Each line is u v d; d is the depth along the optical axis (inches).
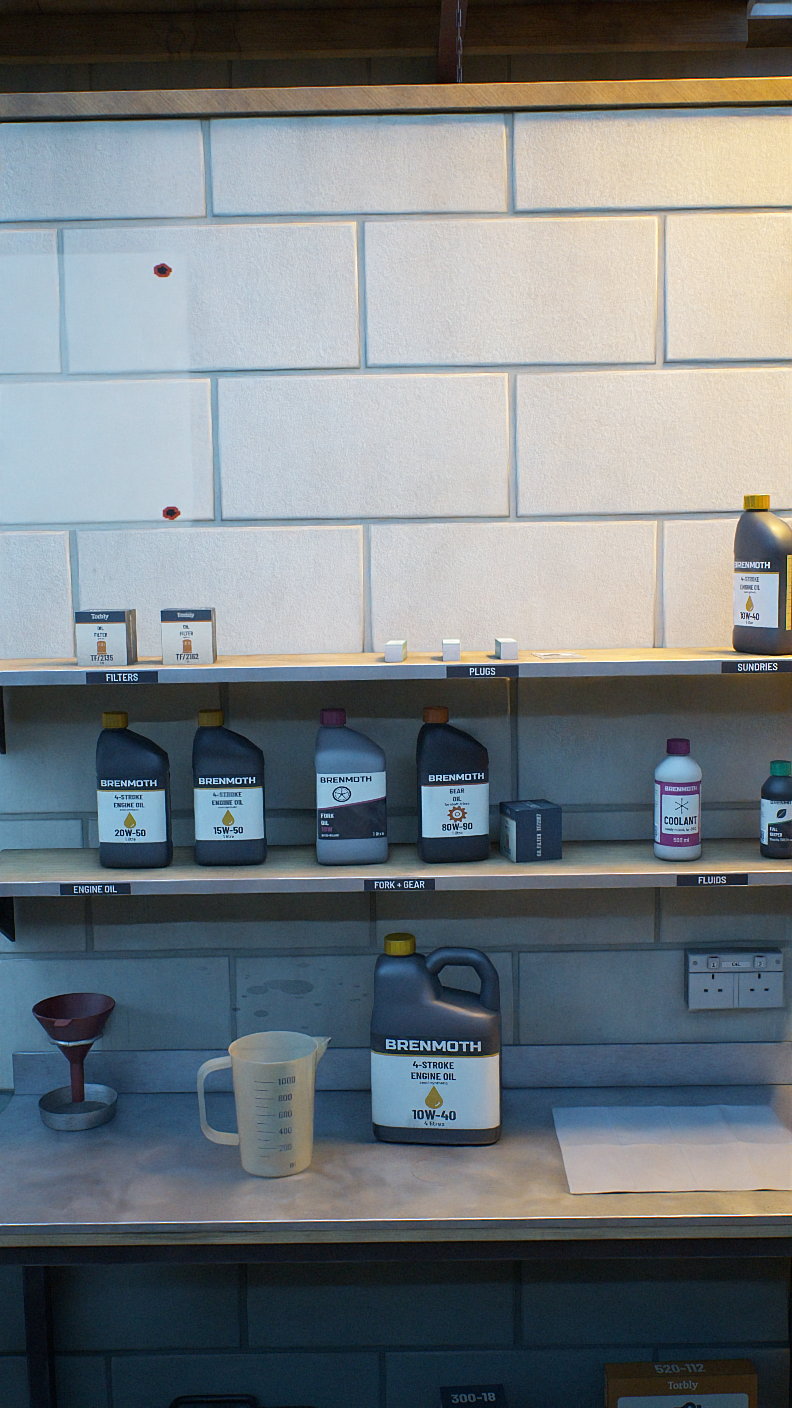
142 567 84.97
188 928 87.59
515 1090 87.79
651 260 82.65
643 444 83.88
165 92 81.24
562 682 85.61
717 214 82.36
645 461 83.99
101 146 82.13
